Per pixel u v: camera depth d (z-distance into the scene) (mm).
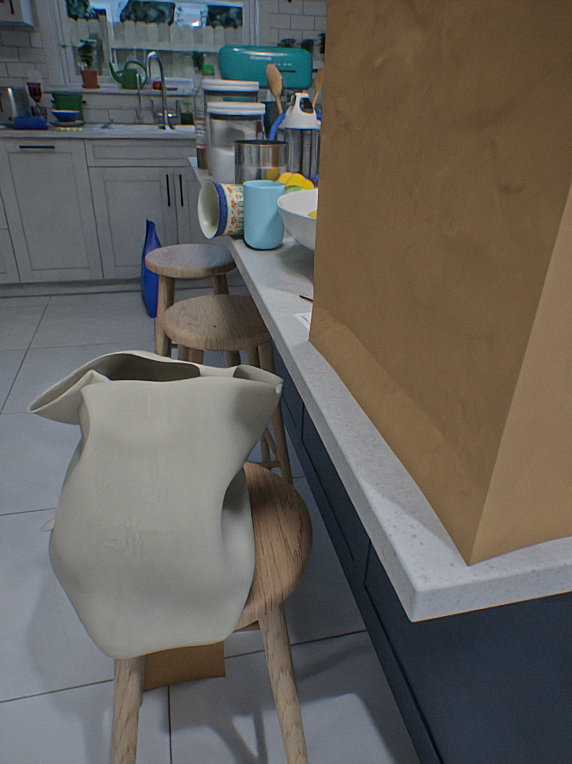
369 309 457
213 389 552
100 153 2898
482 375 301
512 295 266
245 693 1176
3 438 1972
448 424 350
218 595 545
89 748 1071
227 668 1225
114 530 491
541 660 670
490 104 276
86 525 490
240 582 561
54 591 1393
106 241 3114
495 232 280
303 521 727
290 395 1976
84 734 1093
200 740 1090
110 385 528
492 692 789
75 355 2575
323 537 1587
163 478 519
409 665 1090
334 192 493
